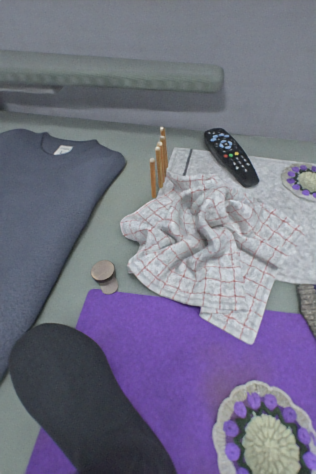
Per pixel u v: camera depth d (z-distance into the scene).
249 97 0.598
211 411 0.287
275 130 0.652
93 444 0.205
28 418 0.290
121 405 0.251
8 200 0.474
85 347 0.292
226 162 0.515
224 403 0.288
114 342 0.334
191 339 0.334
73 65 0.504
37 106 0.749
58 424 0.229
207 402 0.293
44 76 0.508
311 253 0.409
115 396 0.256
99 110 0.715
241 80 0.571
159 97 0.645
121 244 0.433
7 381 0.313
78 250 0.428
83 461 0.201
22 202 0.455
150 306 0.363
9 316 0.327
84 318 0.354
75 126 0.661
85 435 0.214
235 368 0.313
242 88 0.584
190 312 0.356
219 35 0.510
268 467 0.257
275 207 0.471
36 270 0.362
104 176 0.493
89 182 0.470
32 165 0.545
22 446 0.276
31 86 0.564
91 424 0.221
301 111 0.599
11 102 0.757
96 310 0.361
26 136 0.597
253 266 0.391
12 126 0.668
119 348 0.330
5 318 0.325
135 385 0.304
